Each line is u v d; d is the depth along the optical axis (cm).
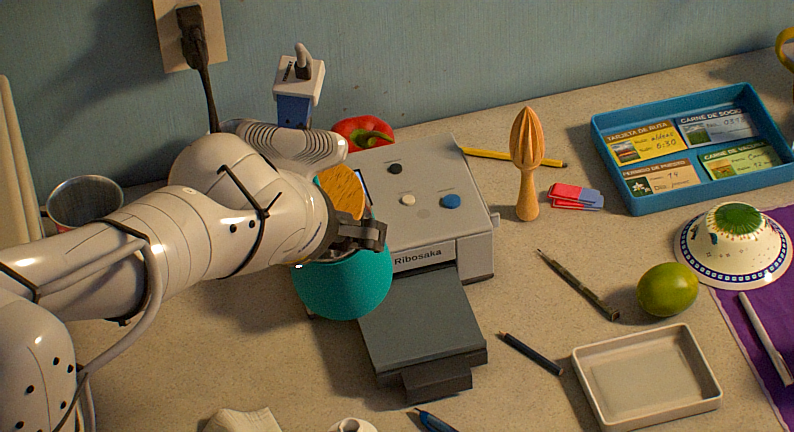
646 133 237.0
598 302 217.8
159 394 212.2
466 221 216.4
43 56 219.9
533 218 227.7
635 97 242.5
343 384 212.1
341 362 214.3
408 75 235.8
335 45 229.8
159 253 133.3
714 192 228.4
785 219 226.4
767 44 248.1
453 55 235.6
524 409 208.5
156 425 209.2
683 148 234.9
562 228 227.1
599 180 232.5
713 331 215.0
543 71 241.2
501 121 240.5
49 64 220.8
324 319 218.8
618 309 217.9
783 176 229.7
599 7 236.6
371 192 220.2
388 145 225.4
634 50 242.8
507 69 239.4
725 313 216.6
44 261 128.3
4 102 206.8
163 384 213.2
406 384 207.1
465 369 208.2
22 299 119.9
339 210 177.9
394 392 210.9
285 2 223.7
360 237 169.2
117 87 225.5
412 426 207.5
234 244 140.5
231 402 211.0
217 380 213.3
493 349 214.6
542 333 215.9
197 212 137.9
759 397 208.2
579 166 234.3
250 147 151.2
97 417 210.4
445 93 239.3
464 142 238.2
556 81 242.8
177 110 230.1
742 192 230.0
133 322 219.8
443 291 215.7
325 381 212.5
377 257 186.7
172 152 234.2
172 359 215.7
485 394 210.2
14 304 118.6
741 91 239.8
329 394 211.2
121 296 132.0
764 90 242.3
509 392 210.2
